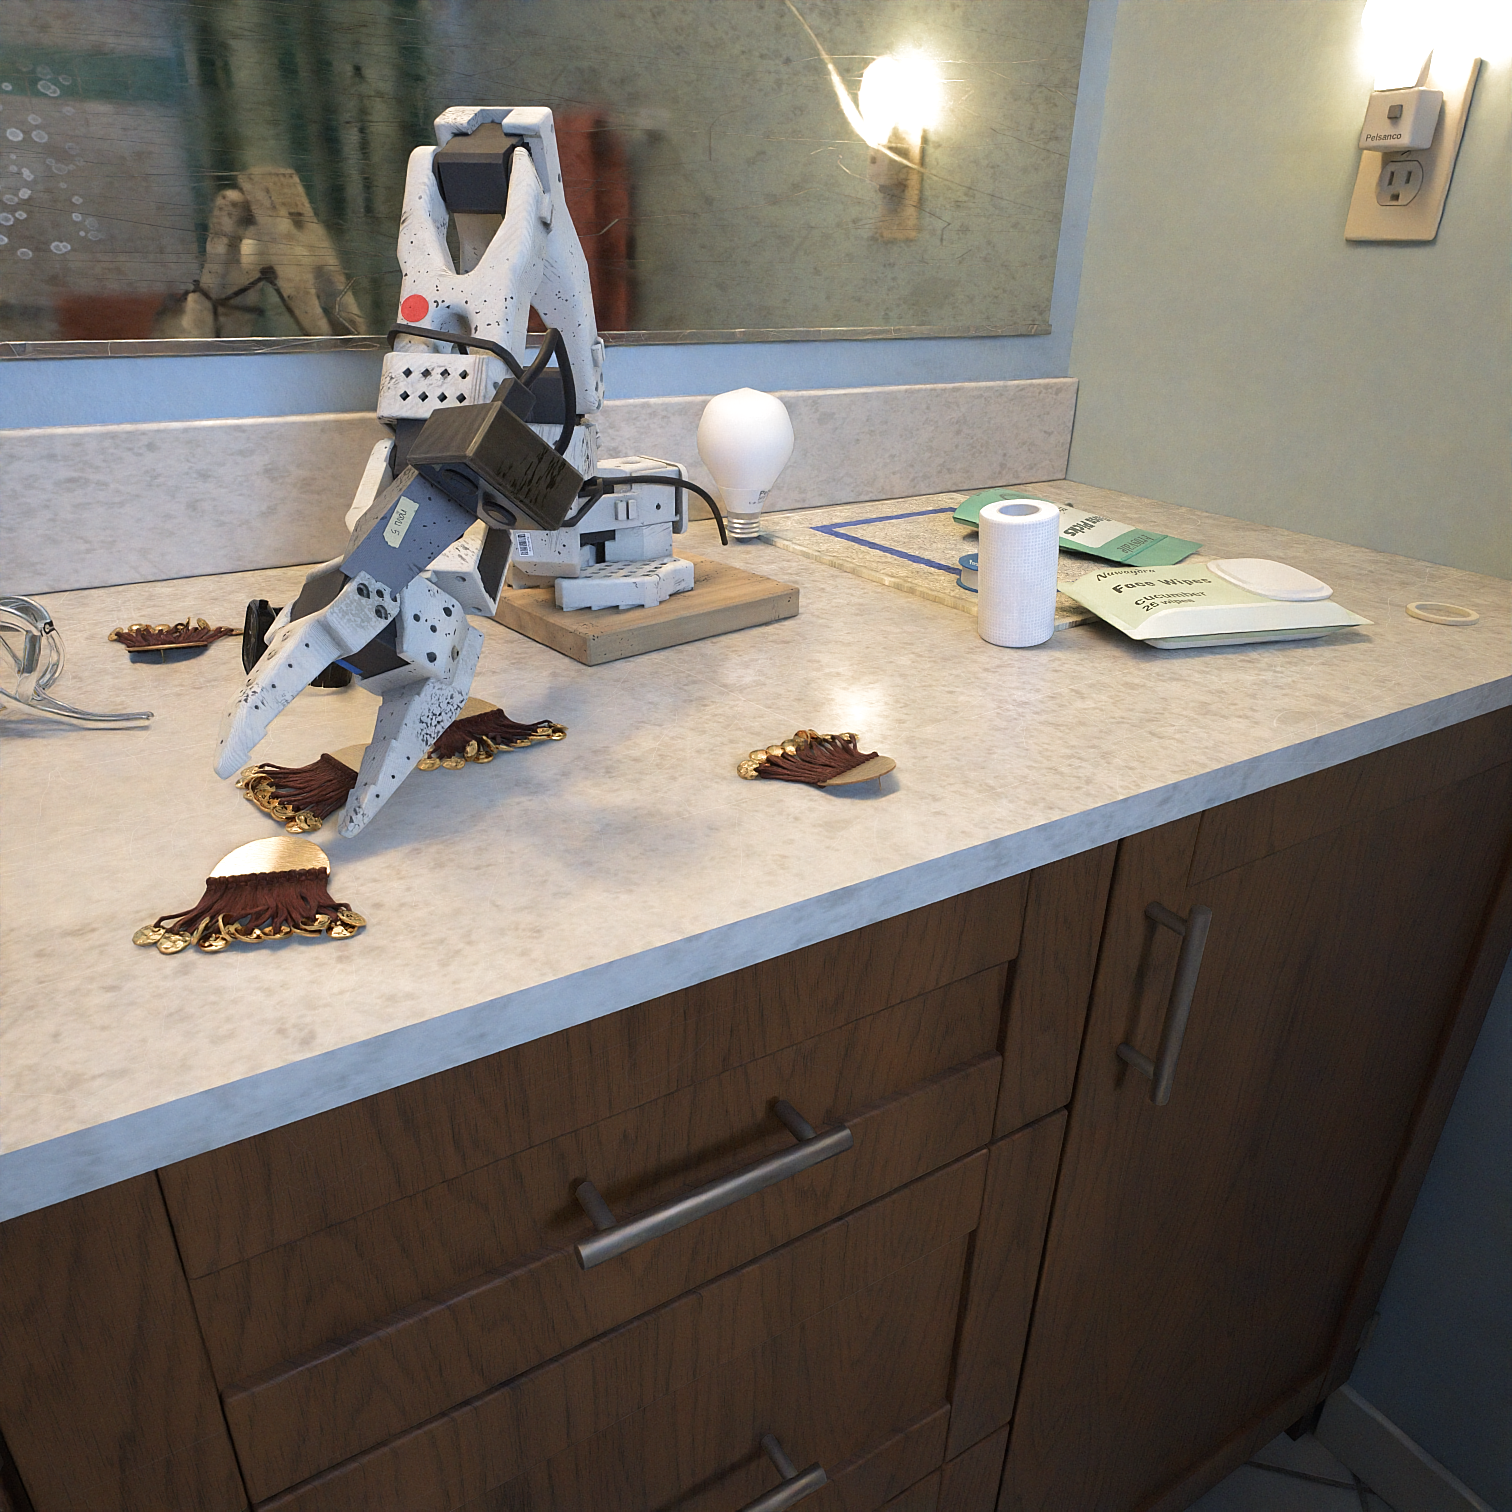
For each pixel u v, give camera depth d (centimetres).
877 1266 53.4
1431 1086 85.6
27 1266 30.4
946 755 49.6
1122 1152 62.3
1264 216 89.6
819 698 55.7
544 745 49.8
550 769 47.5
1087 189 102.8
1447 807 69.5
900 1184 51.7
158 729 50.6
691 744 50.2
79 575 70.1
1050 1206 61.1
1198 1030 63.1
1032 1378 67.3
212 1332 35.3
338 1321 37.9
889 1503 63.8
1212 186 92.9
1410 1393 100.6
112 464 68.8
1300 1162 78.9
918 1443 62.6
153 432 69.3
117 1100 28.7
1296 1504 103.9
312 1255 36.3
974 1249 58.0
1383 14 75.6
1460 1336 95.2
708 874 39.7
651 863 40.3
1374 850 66.3
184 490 71.4
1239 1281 81.4
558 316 53.9
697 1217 39.9
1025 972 50.5
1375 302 83.7
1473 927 79.4
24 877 38.6
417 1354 39.5
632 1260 43.7
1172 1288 75.3
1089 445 109.6
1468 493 80.9
